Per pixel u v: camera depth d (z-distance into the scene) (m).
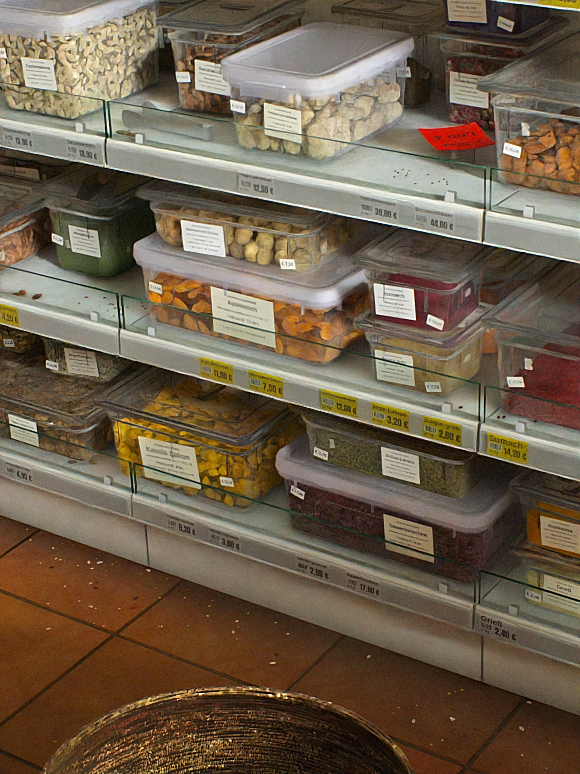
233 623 2.912
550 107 2.763
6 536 3.191
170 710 2.340
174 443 2.966
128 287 3.002
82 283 3.026
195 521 2.900
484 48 2.723
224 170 2.584
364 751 2.298
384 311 2.566
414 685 2.739
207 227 2.706
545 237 2.318
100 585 3.031
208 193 2.865
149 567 3.078
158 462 2.958
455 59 2.662
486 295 2.787
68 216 3.037
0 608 2.978
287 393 2.681
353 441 2.727
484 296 2.782
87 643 2.876
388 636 2.807
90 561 3.103
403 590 2.700
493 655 2.696
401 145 2.626
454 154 2.581
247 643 2.859
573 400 2.465
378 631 2.816
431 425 2.544
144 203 3.050
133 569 3.074
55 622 2.934
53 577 3.060
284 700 2.336
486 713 2.668
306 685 2.750
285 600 2.909
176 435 3.004
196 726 2.369
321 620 2.880
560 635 2.564
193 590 3.006
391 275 2.633
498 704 2.687
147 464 2.976
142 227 3.064
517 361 2.685
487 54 2.673
